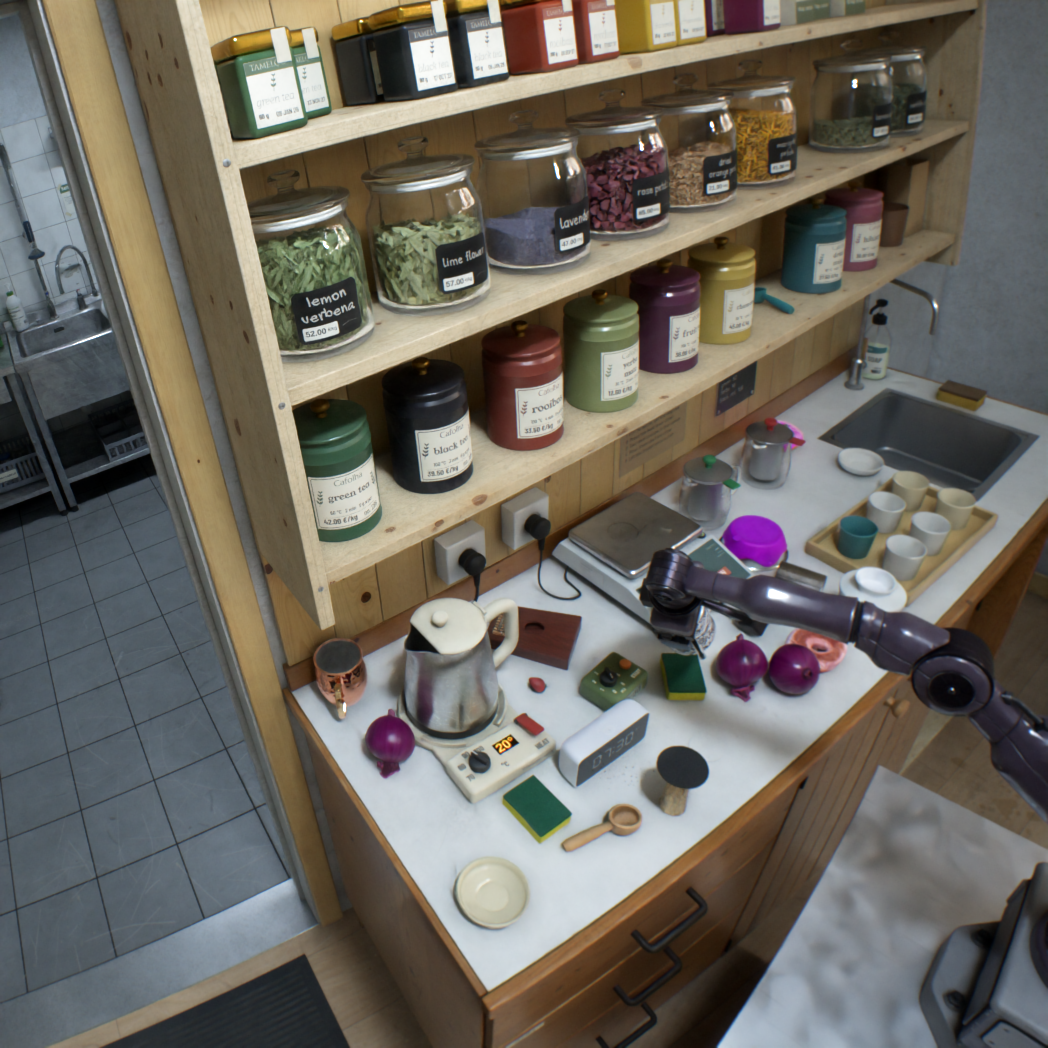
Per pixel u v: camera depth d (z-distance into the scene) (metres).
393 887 0.975
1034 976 0.442
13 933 1.640
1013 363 1.541
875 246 1.160
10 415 4.097
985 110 1.422
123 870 1.767
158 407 0.932
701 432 1.358
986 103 1.414
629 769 0.854
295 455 0.762
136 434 3.678
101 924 1.627
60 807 2.008
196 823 1.864
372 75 0.787
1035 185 1.364
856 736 0.893
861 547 1.005
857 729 0.880
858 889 0.697
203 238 0.754
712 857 0.726
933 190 1.238
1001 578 1.294
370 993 1.332
